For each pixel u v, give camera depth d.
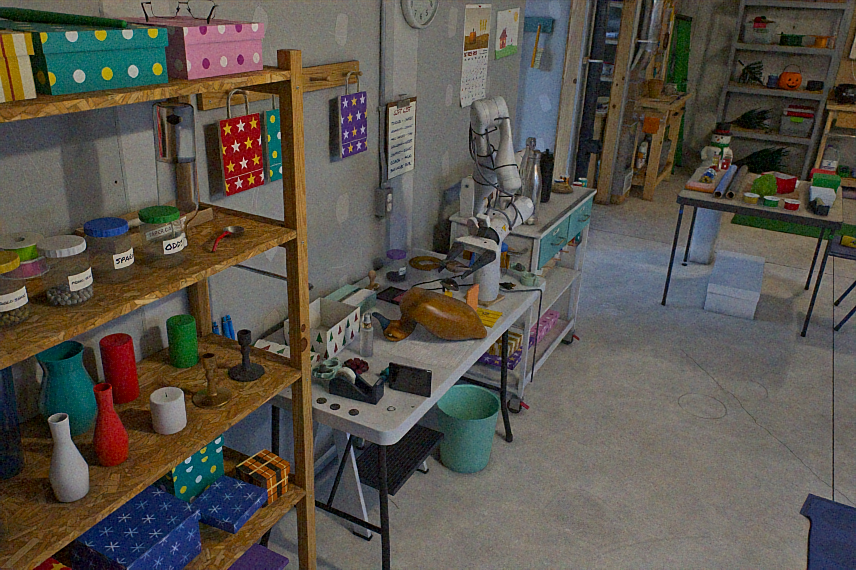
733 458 2.985
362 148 2.414
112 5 1.526
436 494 2.697
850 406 3.403
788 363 3.770
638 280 4.745
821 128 7.113
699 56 7.412
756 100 7.300
